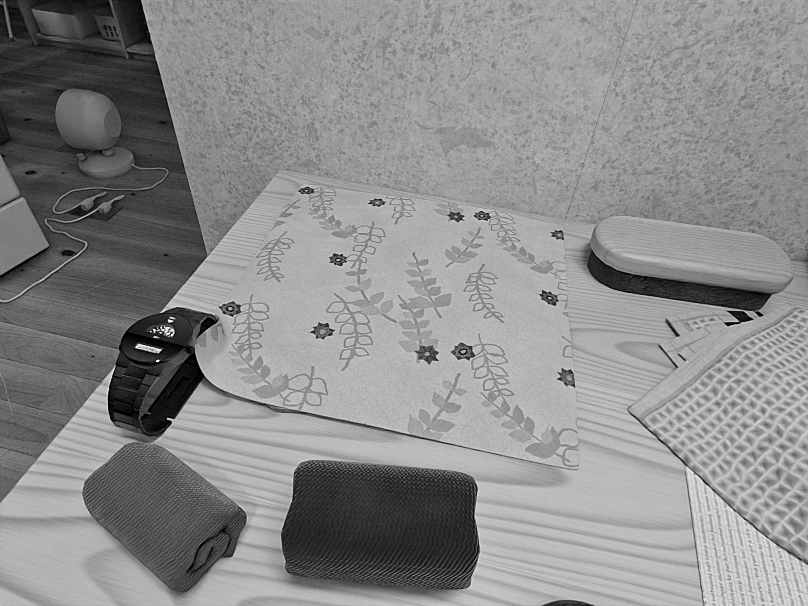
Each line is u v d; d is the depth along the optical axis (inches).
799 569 10.93
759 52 15.24
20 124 89.63
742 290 16.39
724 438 12.87
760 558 11.05
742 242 16.98
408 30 17.12
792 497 11.40
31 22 115.03
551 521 11.43
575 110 17.57
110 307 58.88
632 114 17.22
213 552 9.81
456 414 13.09
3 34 121.58
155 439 12.36
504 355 14.61
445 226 19.07
